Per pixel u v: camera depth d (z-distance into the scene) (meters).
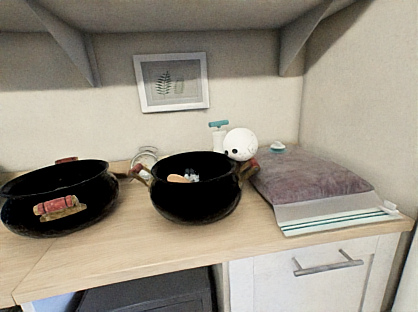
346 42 0.623
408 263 0.510
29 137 0.753
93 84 0.712
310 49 0.782
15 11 0.507
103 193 0.533
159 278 0.575
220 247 0.443
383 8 0.516
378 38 0.532
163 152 0.852
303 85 0.848
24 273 0.417
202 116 0.830
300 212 0.543
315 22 0.590
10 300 0.383
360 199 0.585
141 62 0.718
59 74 0.704
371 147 0.577
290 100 0.869
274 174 0.579
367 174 0.599
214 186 0.474
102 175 0.560
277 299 0.528
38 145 0.766
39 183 0.613
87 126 0.772
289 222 0.490
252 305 0.508
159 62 0.727
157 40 0.717
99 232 0.518
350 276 0.544
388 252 0.523
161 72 0.740
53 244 0.489
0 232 0.553
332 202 0.578
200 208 0.455
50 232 0.466
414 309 0.521
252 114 0.862
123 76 0.737
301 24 0.652
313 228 0.468
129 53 0.717
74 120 0.758
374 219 0.487
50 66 0.693
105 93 0.745
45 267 0.426
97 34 0.685
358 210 0.518
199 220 0.470
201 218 0.466
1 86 0.692
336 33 0.656
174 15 0.566
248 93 0.830
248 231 0.486
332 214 0.508
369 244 0.504
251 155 0.555
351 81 0.618
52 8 0.492
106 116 0.771
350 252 0.503
